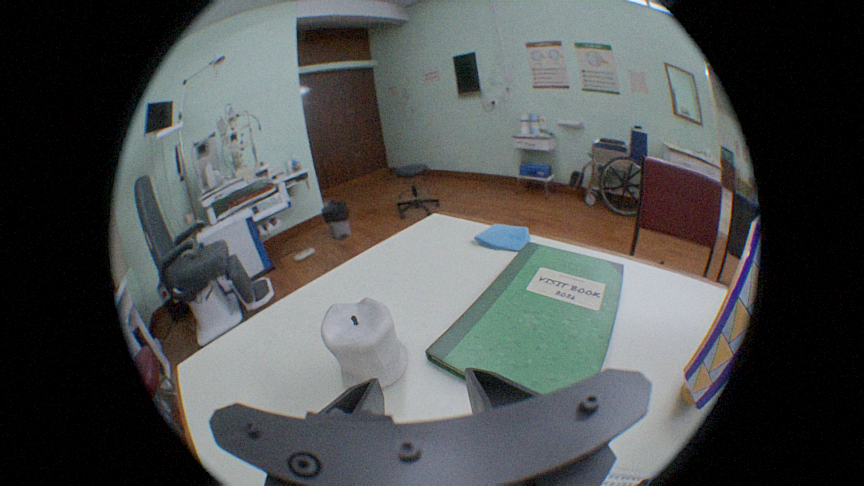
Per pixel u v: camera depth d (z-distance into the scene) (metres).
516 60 2.384
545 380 0.192
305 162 2.584
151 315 1.120
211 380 0.202
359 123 4.070
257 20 1.382
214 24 0.873
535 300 0.290
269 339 0.292
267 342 0.286
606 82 1.821
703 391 0.056
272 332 0.305
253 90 1.832
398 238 0.527
